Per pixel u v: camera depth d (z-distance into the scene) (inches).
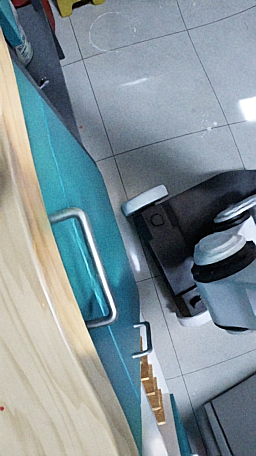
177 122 38.76
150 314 39.96
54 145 12.14
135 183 39.34
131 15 38.25
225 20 37.70
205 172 38.89
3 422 4.36
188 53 38.17
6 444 4.37
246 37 37.67
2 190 4.18
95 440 4.30
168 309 39.84
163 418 29.10
